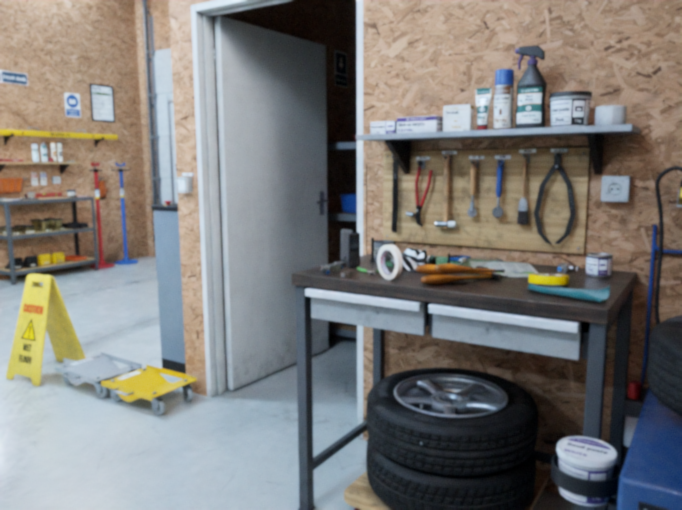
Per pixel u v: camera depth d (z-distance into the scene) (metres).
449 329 1.751
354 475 2.397
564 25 2.028
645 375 2.033
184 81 3.016
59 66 7.035
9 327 4.660
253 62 3.220
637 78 1.931
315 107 3.707
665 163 1.919
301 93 3.581
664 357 1.352
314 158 3.740
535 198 2.139
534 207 2.145
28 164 6.808
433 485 1.809
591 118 2.020
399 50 2.364
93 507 2.182
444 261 2.232
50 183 7.050
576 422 2.180
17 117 6.662
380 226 2.514
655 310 1.858
